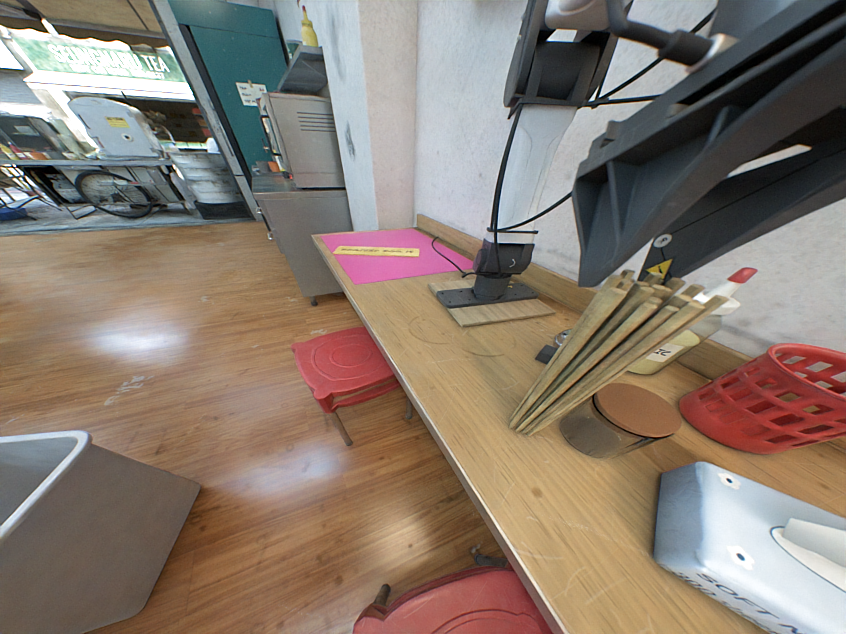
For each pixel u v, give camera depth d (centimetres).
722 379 28.2
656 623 17.7
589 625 17.5
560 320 48.7
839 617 14.3
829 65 6.4
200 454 92.8
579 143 42.7
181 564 68.8
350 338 84.8
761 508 18.7
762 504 18.9
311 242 142.7
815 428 26.3
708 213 13.8
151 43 374.2
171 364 129.3
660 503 22.7
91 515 52.1
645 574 19.7
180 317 163.4
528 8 26.1
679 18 29.4
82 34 350.2
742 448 27.3
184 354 135.6
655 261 15.9
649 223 11.6
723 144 8.6
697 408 29.6
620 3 9.0
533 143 32.2
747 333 33.1
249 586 65.7
